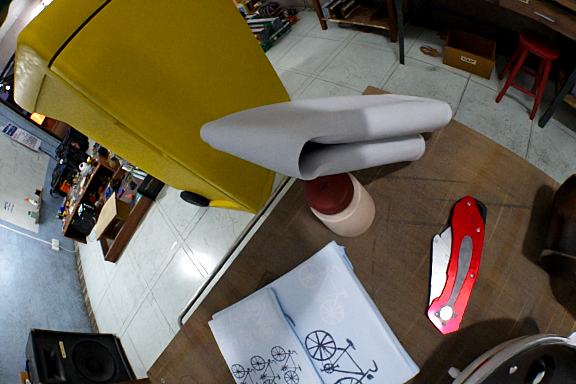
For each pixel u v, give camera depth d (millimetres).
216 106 873
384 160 153
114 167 2093
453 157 239
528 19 709
